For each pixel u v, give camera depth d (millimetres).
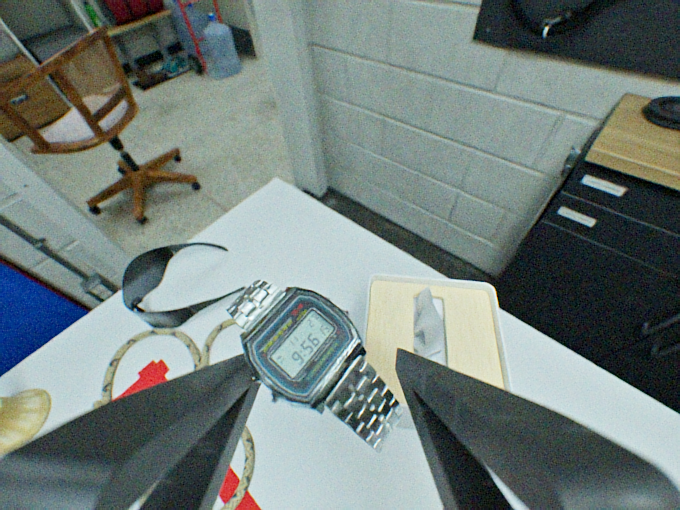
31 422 399
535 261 916
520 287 1027
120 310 506
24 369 457
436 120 1121
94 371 447
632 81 714
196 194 2004
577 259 818
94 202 1911
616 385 381
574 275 857
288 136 1687
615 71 722
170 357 450
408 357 105
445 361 300
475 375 269
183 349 456
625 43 670
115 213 1955
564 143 891
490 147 1049
